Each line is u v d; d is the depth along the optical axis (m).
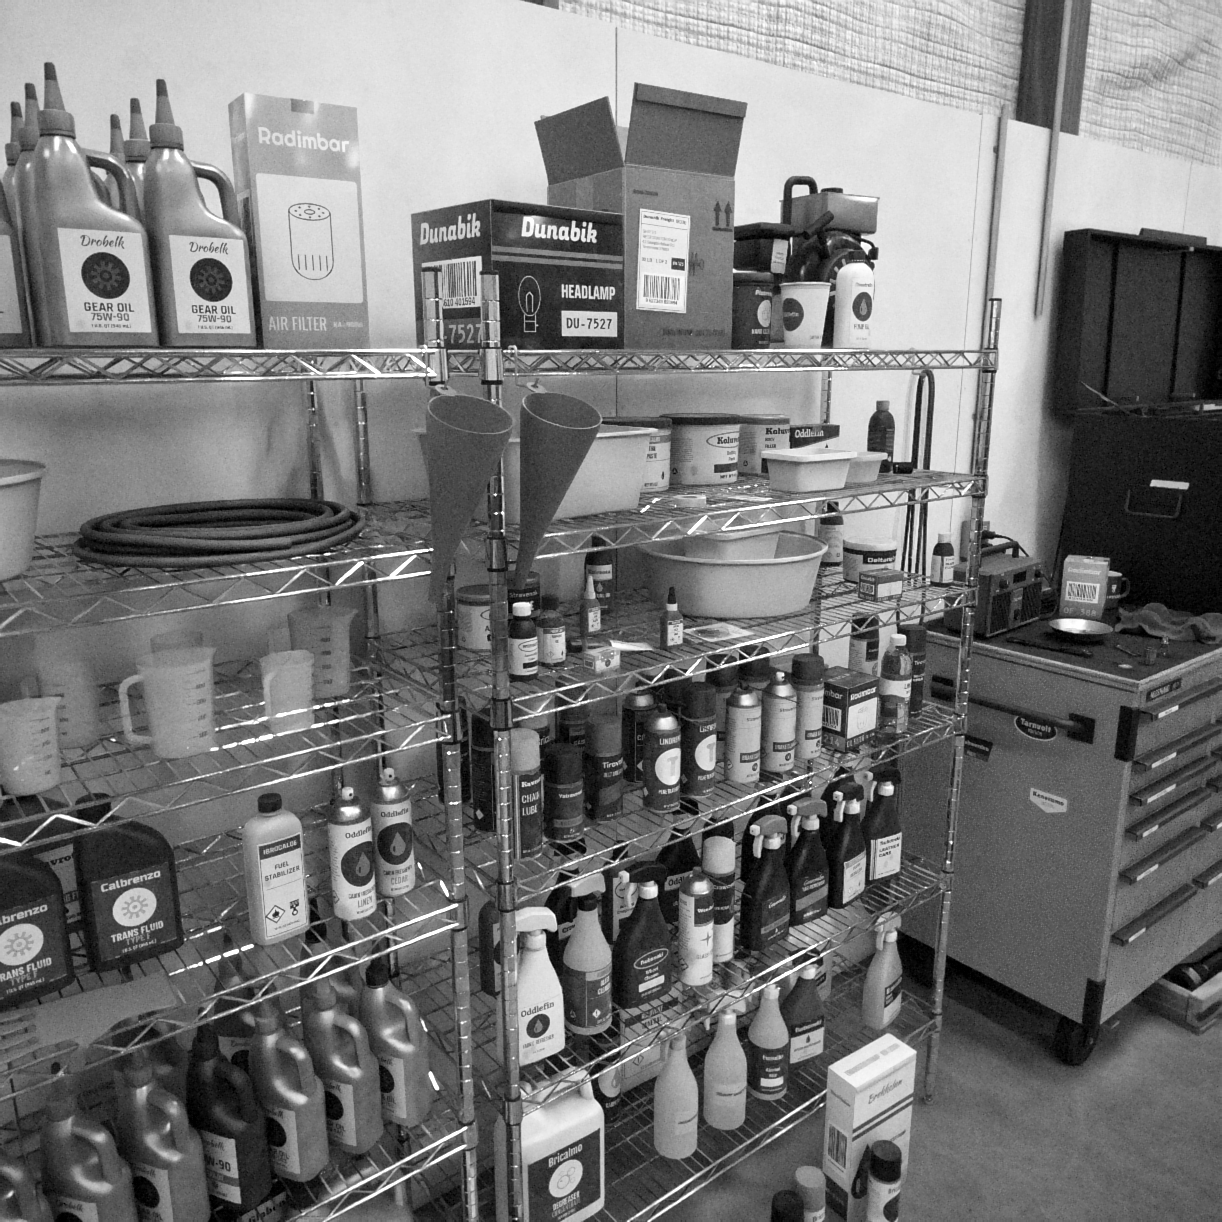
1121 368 3.265
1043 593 3.089
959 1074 2.584
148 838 1.316
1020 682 2.467
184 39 1.489
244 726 1.369
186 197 1.132
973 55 2.767
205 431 1.608
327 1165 2.006
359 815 1.411
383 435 1.795
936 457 2.814
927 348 2.700
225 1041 1.592
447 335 1.479
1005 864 2.575
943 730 2.662
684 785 1.833
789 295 1.748
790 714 1.917
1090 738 2.344
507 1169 1.663
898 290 2.583
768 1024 2.115
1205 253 3.483
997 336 2.054
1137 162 3.177
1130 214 3.209
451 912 1.484
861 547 2.169
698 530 1.960
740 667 2.038
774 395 2.378
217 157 1.545
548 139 1.677
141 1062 1.347
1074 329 2.969
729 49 2.265
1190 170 3.395
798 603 1.947
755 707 1.861
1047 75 2.881
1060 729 2.403
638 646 1.711
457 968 1.509
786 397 2.404
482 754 1.662
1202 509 2.767
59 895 1.258
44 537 1.463
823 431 2.310
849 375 2.528
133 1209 1.330
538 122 1.678
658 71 2.011
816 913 2.131
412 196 1.747
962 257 2.721
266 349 1.167
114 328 1.108
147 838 1.315
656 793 1.763
